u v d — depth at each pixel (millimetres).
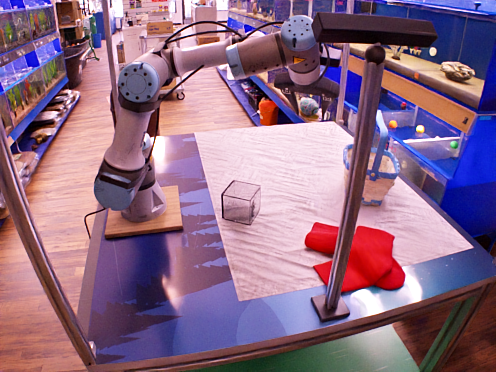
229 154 1243
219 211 947
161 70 630
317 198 1005
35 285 1590
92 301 665
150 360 565
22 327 1364
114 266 757
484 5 1361
